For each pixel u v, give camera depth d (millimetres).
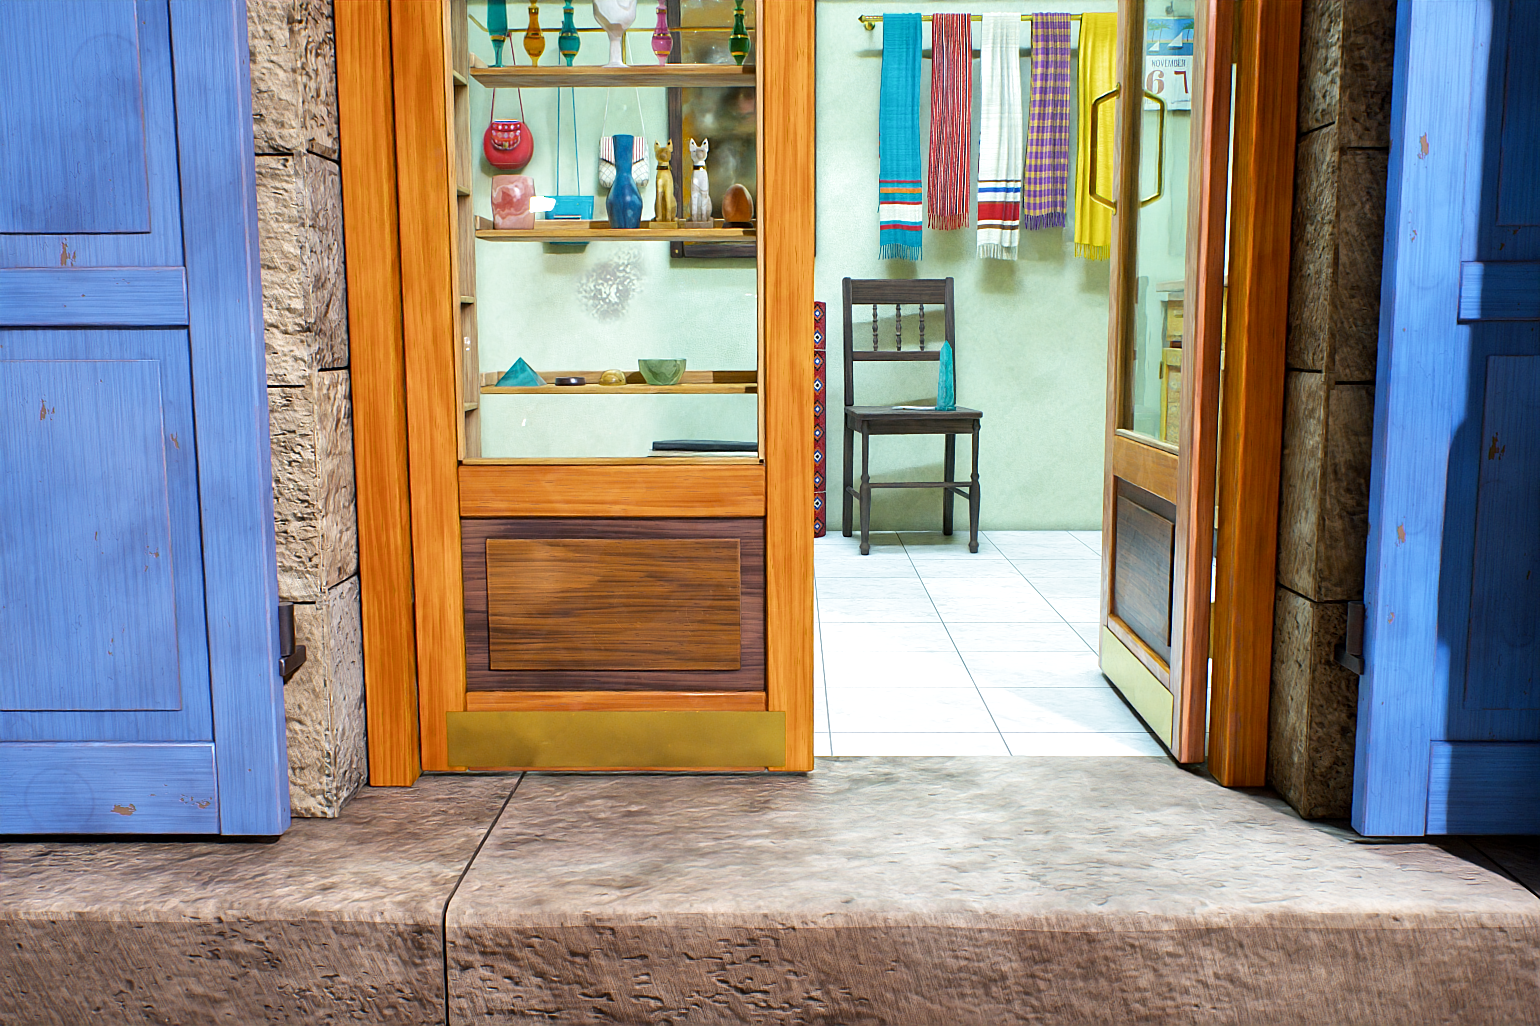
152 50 1723
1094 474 4719
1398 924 1659
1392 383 1751
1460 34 1691
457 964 1670
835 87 4553
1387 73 1806
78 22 1714
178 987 1681
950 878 1748
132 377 1775
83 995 1683
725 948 1666
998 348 4664
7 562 1808
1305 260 1929
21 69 1722
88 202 1744
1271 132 1952
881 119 4443
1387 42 1801
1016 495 4732
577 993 1674
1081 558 4169
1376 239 1836
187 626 1824
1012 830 1914
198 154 1728
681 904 1678
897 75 4437
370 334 2006
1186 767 2184
